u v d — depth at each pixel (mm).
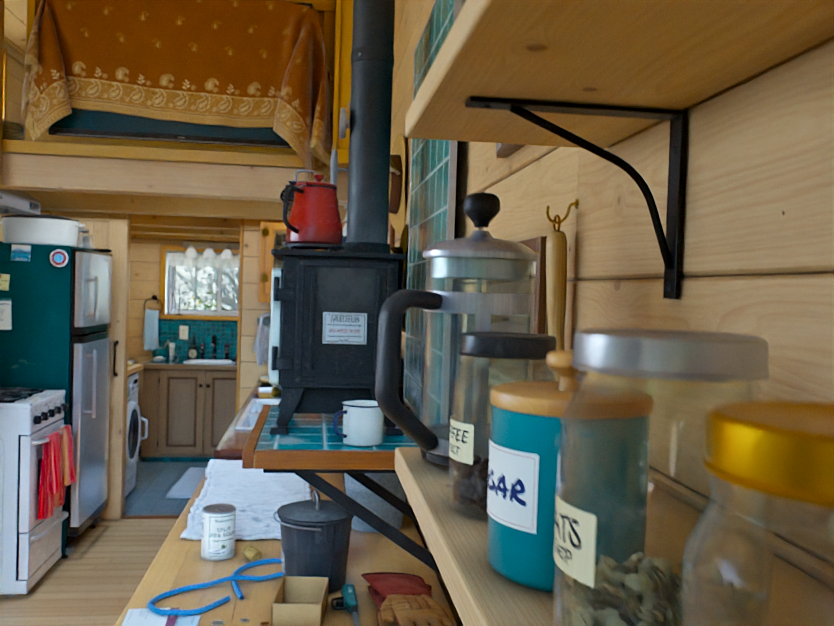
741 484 186
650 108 621
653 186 689
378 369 653
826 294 451
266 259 4738
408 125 747
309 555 1583
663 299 662
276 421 1698
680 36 451
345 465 1531
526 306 679
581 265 870
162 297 6939
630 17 423
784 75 499
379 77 1846
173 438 6562
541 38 462
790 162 490
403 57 2837
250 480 2497
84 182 3399
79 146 3377
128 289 5036
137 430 5561
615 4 405
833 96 450
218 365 6575
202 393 6579
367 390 1781
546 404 404
